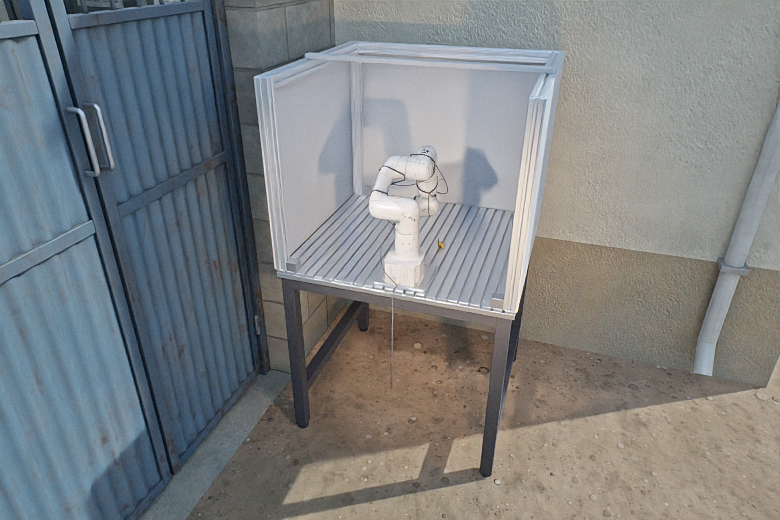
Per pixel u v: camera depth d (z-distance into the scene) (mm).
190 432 2235
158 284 1908
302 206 2156
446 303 1864
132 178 1723
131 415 1901
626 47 2200
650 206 2443
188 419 2205
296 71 1883
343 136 2434
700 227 2417
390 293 1918
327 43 2489
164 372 2017
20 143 1365
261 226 2361
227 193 2198
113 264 1690
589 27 2210
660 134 2301
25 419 1513
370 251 2153
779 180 2241
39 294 1479
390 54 2304
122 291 1743
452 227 2340
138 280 1823
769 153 2141
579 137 2407
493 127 2346
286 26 2141
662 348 2730
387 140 2523
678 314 2625
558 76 1923
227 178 2186
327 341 2573
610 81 2272
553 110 1987
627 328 2741
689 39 2124
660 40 2154
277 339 2638
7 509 1510
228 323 2357
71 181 1515
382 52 2311
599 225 2553
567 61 2289
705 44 2115
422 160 1950
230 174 2185
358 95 2428
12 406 1466
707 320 2524
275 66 2110
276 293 2507
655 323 2682
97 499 1815
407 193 2612
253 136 2172
